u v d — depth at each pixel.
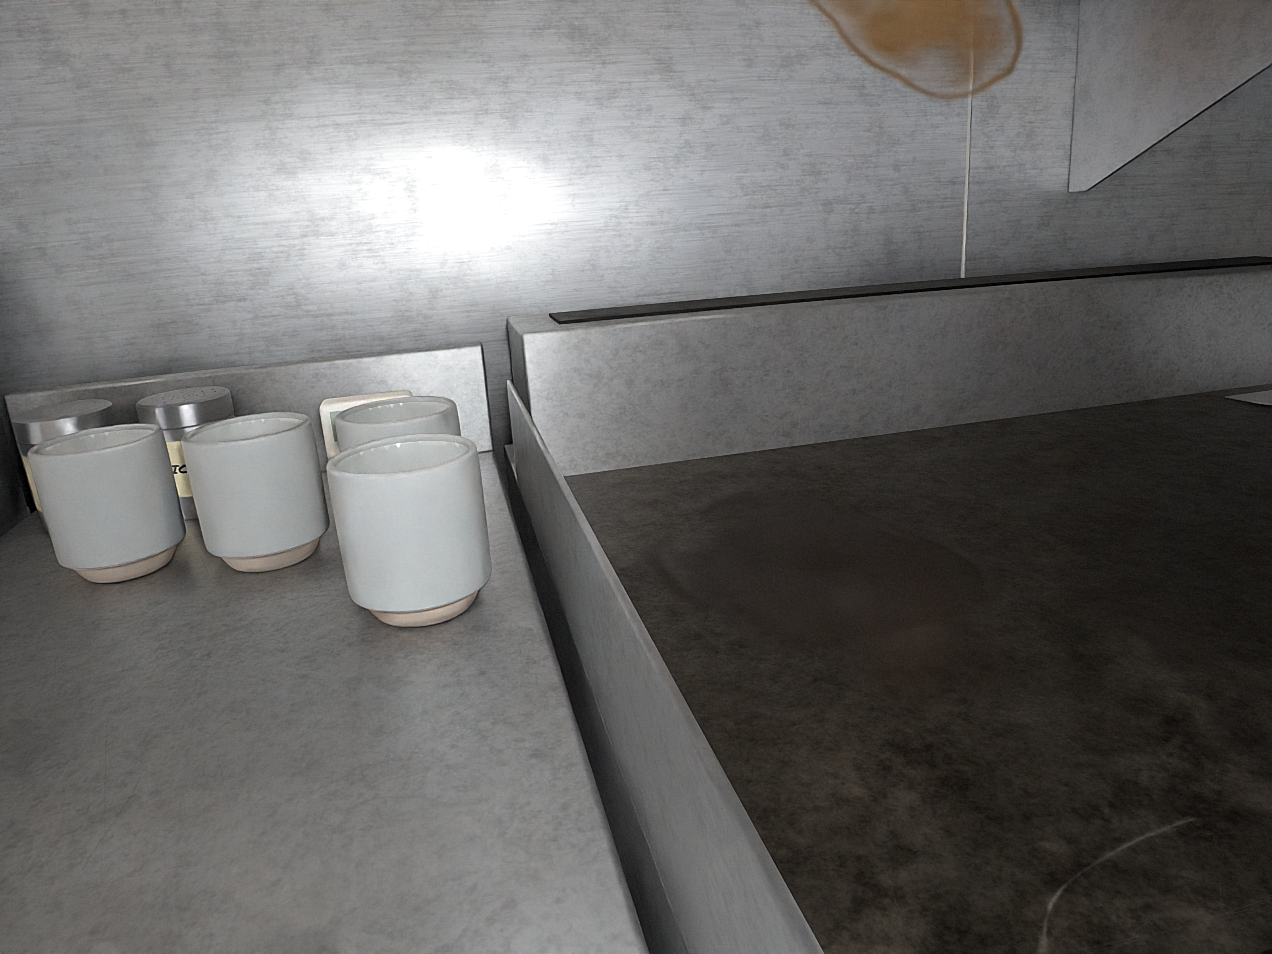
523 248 0.794
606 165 0.790
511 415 0.640
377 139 0.737
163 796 0.318
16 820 0.307
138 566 0.523
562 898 0.260
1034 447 0.676
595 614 0.331
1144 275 0.781
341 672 0.403
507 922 0.252
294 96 0.711
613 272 0.820
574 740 0.340
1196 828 0.267
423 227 0.767
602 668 0.332
